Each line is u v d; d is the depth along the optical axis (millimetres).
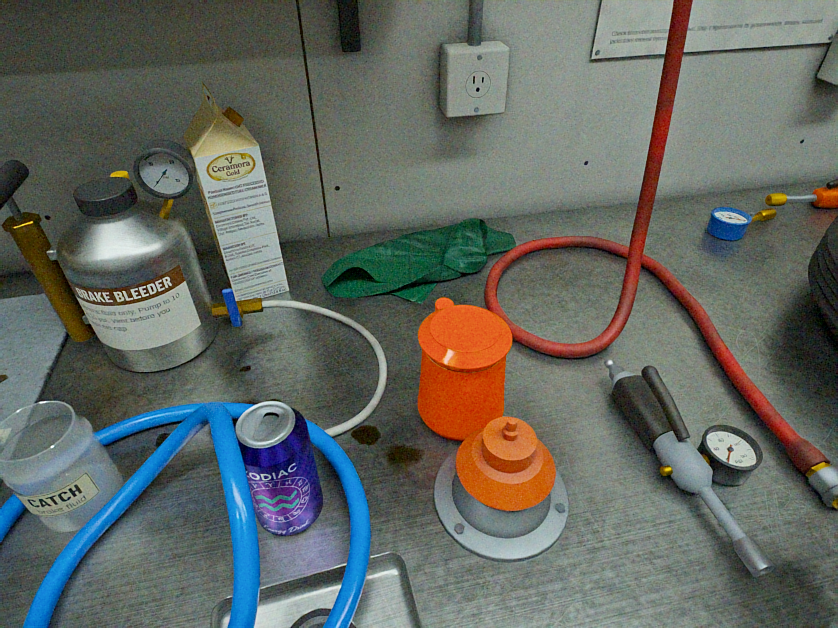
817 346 637
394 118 750
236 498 350
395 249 788
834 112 897
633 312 690
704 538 455
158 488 497
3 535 455
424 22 680
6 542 458
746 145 902
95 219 530
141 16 615
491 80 697
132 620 409
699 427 546
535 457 438
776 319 677
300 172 771
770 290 724
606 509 476
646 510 475
